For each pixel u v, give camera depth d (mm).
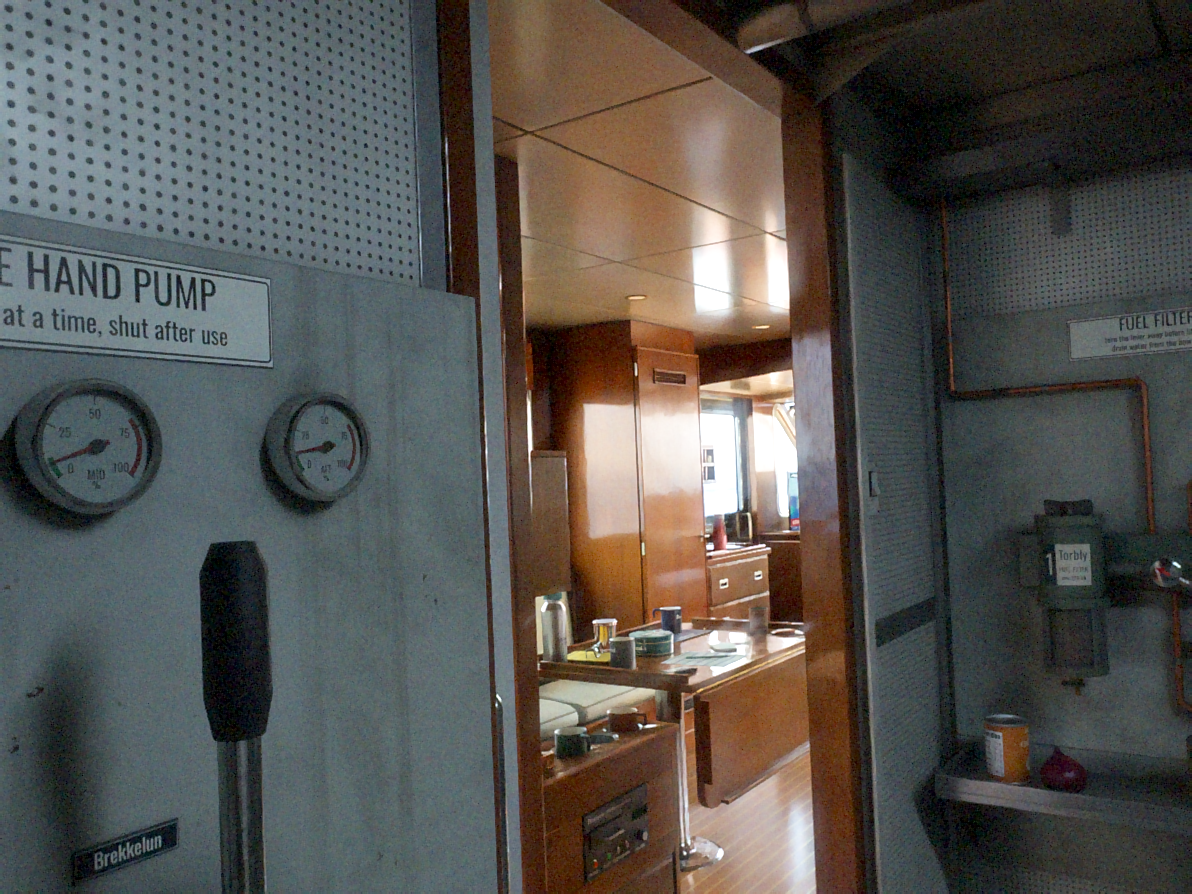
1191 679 1688
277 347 667
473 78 985
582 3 1453
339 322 712
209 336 623
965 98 1897
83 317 557
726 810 3827
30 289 534
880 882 1540
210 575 488
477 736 811
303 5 726
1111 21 1586
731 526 6317
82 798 546
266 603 502
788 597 6366
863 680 1566
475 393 829
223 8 670
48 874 529
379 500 735
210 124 657
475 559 819
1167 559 1580
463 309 822
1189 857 1691
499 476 988
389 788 730
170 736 590
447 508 795
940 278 1952
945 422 1927
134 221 610
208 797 609
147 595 582
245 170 678
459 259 844
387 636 735
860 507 1556
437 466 787
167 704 589
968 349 1901
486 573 853
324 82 739
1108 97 1775
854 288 1567
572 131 1989
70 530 547
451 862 779
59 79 576
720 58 1347
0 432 520
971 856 1902
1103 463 1765
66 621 543
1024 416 1842
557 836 2197
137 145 614
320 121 734
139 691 576
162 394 596
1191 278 1704
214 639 487
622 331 4452
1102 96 1780
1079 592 1661
